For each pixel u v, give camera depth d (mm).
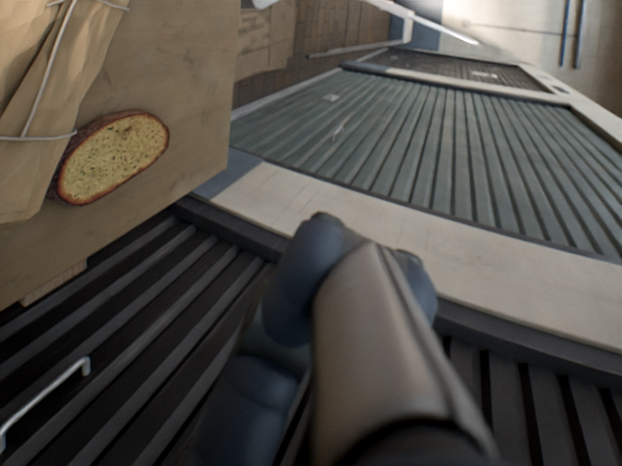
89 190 325
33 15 224
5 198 212
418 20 2240
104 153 339
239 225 813
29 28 223
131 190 393
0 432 335
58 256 311
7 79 214
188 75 471
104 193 340
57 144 251
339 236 58
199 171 510
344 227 62
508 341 555
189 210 847
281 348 53
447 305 629
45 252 299
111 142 346
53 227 306
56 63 241
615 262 772
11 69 216
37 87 229
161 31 418
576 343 547
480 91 2755
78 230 331
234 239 789
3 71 212
